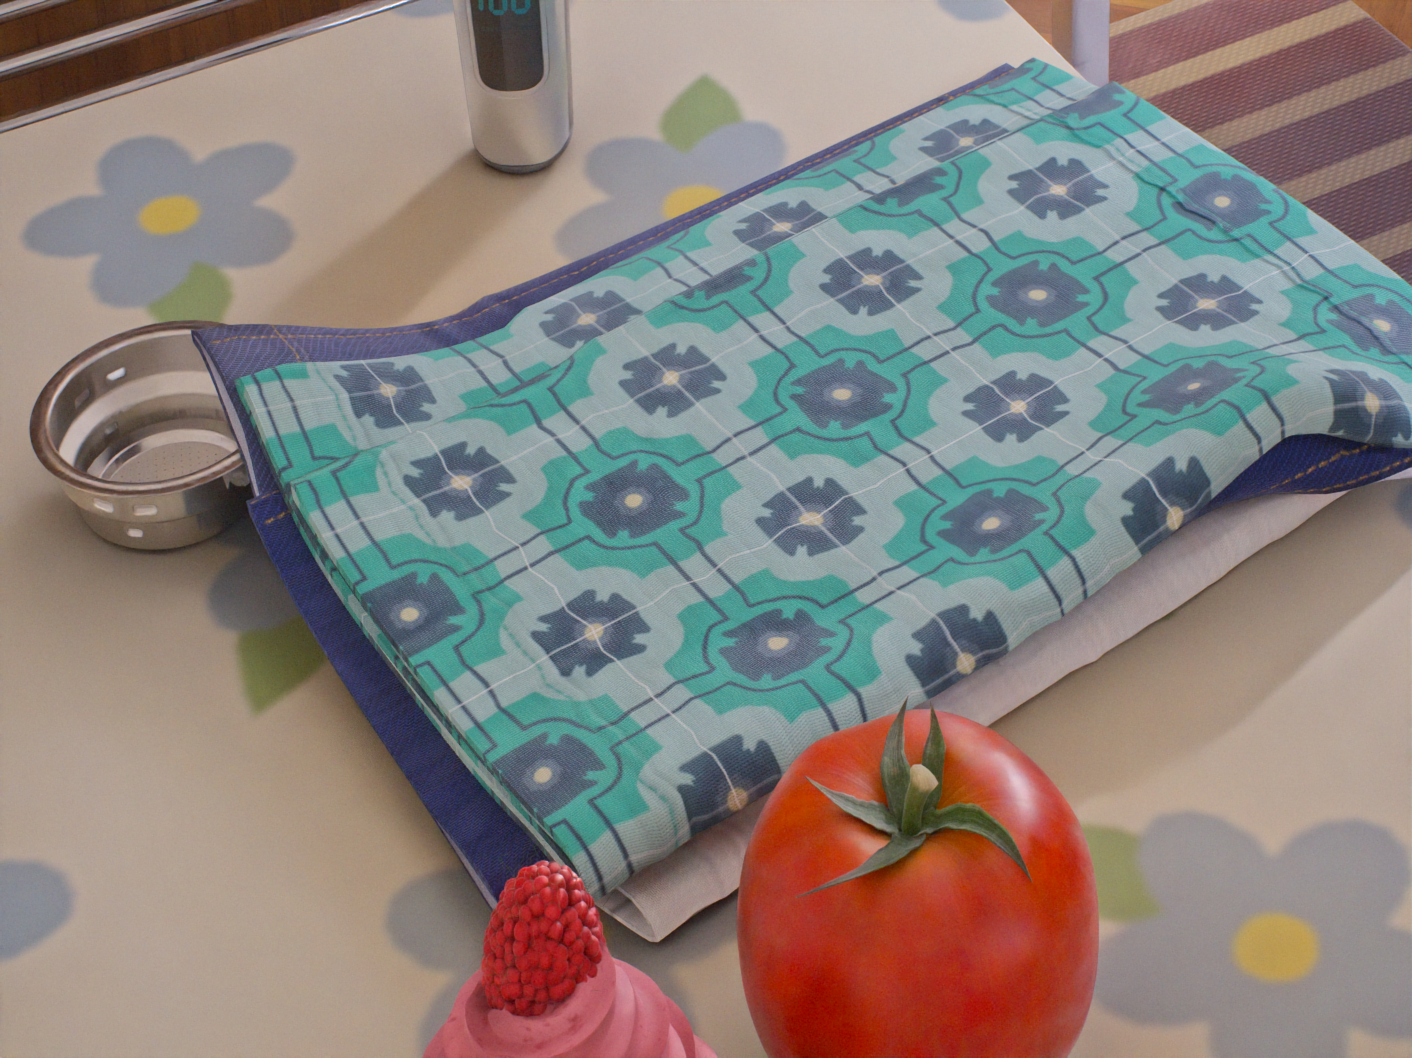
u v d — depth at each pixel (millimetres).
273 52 874
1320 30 2645
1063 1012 553
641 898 614
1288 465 684
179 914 628
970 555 660
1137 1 2715
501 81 804
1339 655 661
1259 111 2559
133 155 840
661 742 624
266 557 710
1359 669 658
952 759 563
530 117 809
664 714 632
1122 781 638
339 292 786
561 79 808
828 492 684
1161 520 659
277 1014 607
